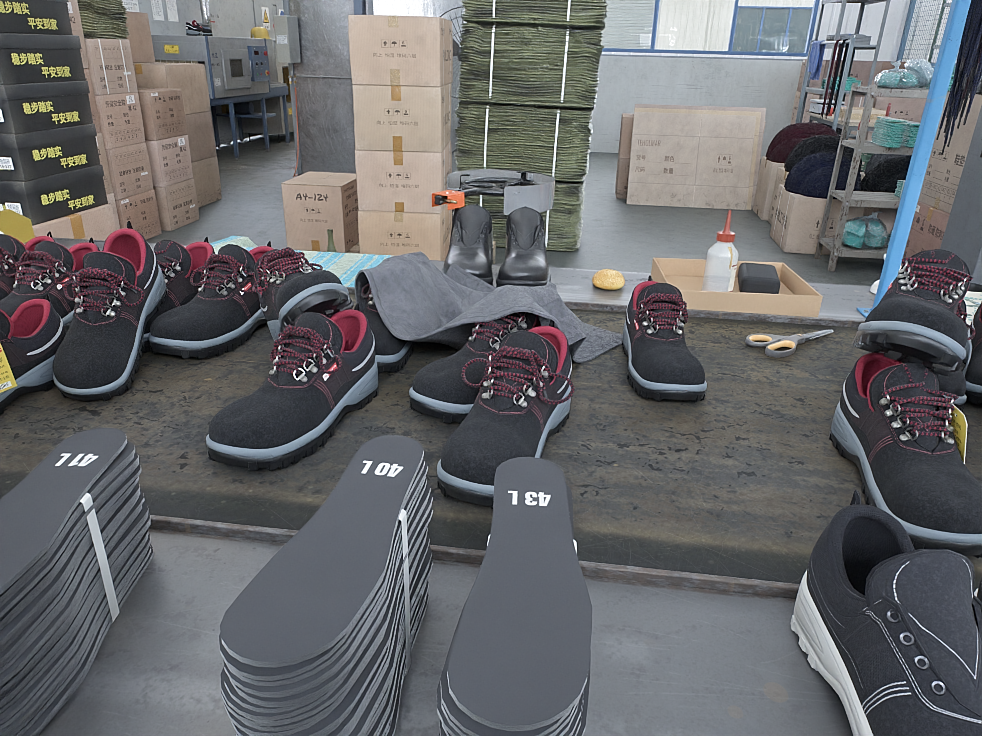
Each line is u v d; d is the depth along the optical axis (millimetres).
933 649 494
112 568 635
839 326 1389
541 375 874
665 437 970
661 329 1109
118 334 1049
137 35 5535
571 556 512
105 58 4284
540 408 873
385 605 474
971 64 1101
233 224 5307
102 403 1023
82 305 1034
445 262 1520
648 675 597
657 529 781
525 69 4379
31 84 1883
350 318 1045
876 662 515
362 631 444
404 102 3470
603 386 1114
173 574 697
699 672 601
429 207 3676
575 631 446
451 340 1122
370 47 3379
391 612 514
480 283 1470
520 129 4535
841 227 4388
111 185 4442
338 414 960
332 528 507
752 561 735
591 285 1598
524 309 993
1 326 981
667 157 6271
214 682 580
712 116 6187
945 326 795
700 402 1070
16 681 507
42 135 1940
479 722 398
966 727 466
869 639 525
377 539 496
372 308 1185
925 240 3693
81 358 1006
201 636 625
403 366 1156
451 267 1475
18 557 511
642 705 569
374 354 1033
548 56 4332
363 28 3348
